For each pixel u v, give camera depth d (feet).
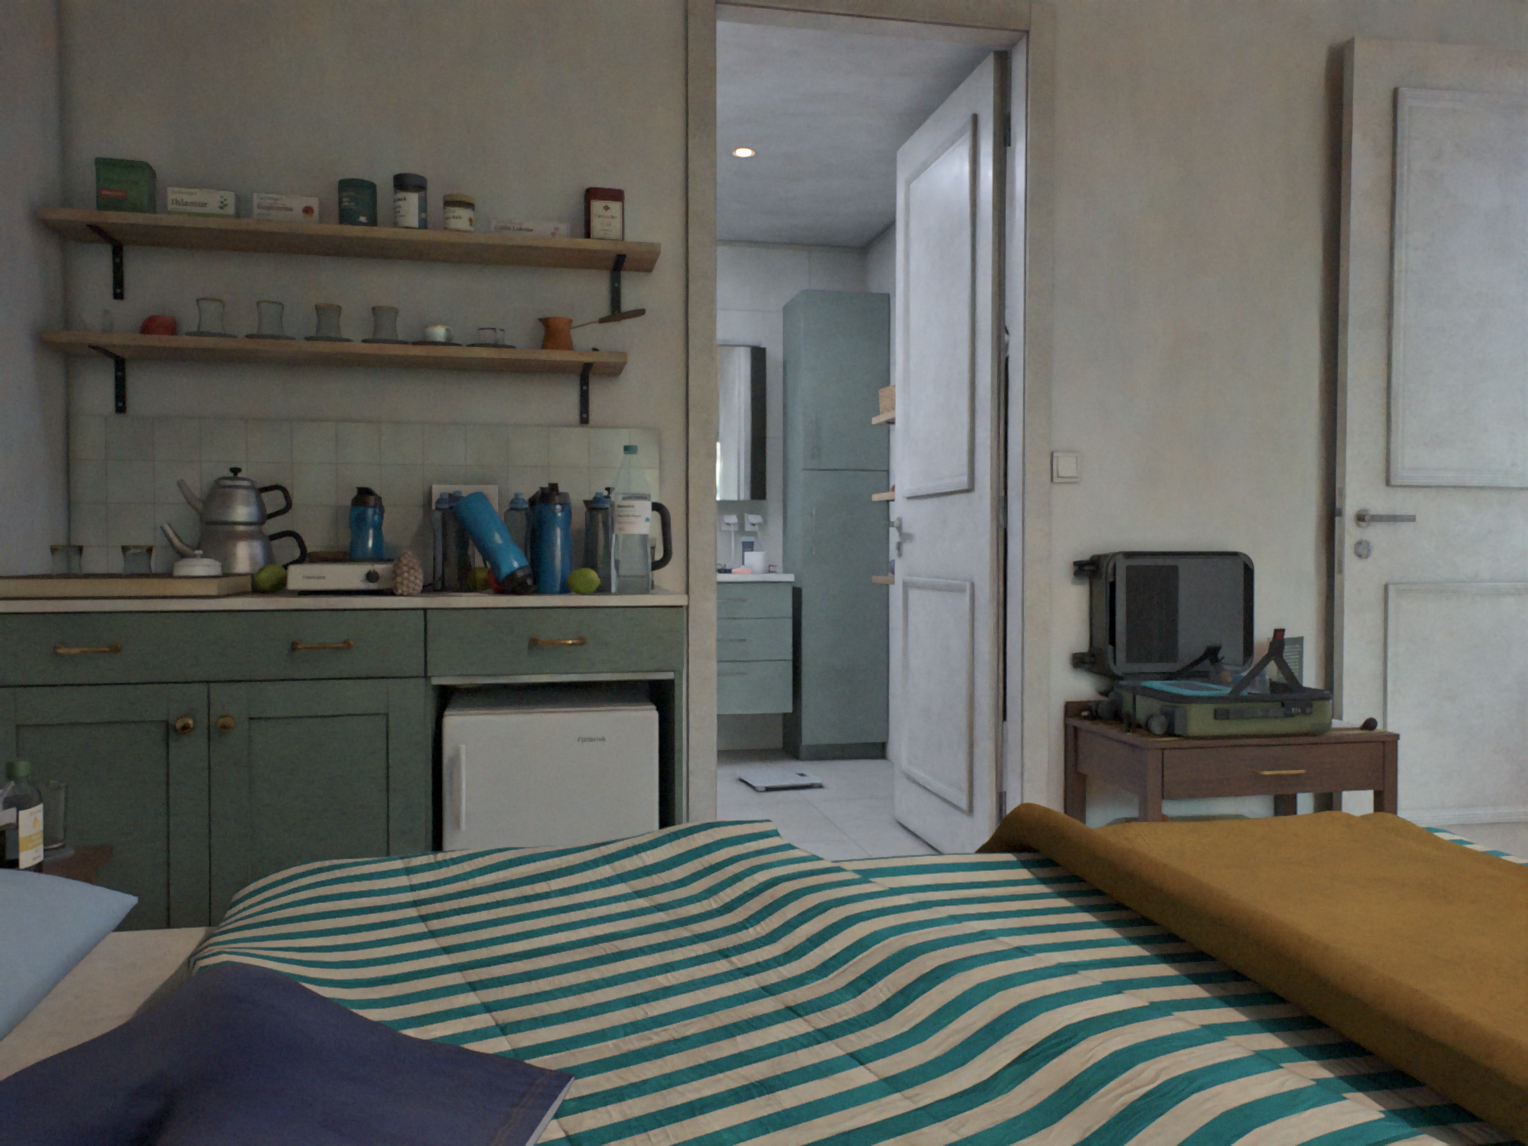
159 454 8.990
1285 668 9.320
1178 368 10.739
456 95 9.404
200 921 7.531
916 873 4.343
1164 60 10.635
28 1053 3.084
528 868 4.011
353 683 7.683
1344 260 10.658
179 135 9.004
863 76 11.967
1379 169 10.630
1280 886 4.048
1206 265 10.770
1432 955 3.379
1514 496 10.998
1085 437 10.571
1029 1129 2.276
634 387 9.743
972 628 11.286
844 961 3.118
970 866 4.425
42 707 7.319
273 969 2.965
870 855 12.241
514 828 7.897
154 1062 2.463
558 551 8.247
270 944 3.303
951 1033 2.677
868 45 11.235
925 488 12.448
